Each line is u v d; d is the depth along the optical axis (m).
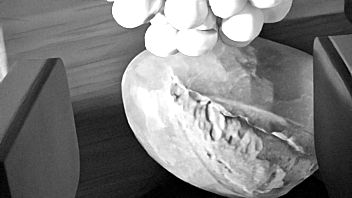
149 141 0.369
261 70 0.358
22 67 0.101
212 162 0.365
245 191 0.387
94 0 0.346
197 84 0.353
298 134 0.368
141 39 0.379
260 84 0.355
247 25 0.279
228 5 0.268
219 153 0.361
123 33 0.371
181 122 0.356
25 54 0.354
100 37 0.366
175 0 0.268
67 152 0.105
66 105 0.107
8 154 0.075
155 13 0.274
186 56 0.359
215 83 0.353
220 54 0.358
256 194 0.393
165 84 0.358
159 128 0.362
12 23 0.336
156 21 0.289
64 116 0.105
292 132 0.365
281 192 0.405
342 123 0.087
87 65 0.378
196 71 0.356
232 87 0.351
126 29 0.369
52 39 0.354
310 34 0.435
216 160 0.364
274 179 0.384
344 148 0.087
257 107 0.351
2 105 0.088
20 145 0.080
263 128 0.355
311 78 0.376
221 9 0.269
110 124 0.423
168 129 0.360
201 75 0.355
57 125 0.100
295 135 0.368
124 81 0.374
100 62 0.380
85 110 0.404
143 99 0.362
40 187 0.088
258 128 0.355
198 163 0.366
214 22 0.287
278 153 0.371
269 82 0.357
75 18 0.350
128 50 0.382
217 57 0.357
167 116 0.358
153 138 0.367
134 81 0.366
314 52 0.105
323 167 0.105
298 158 0.387
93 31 0.361
